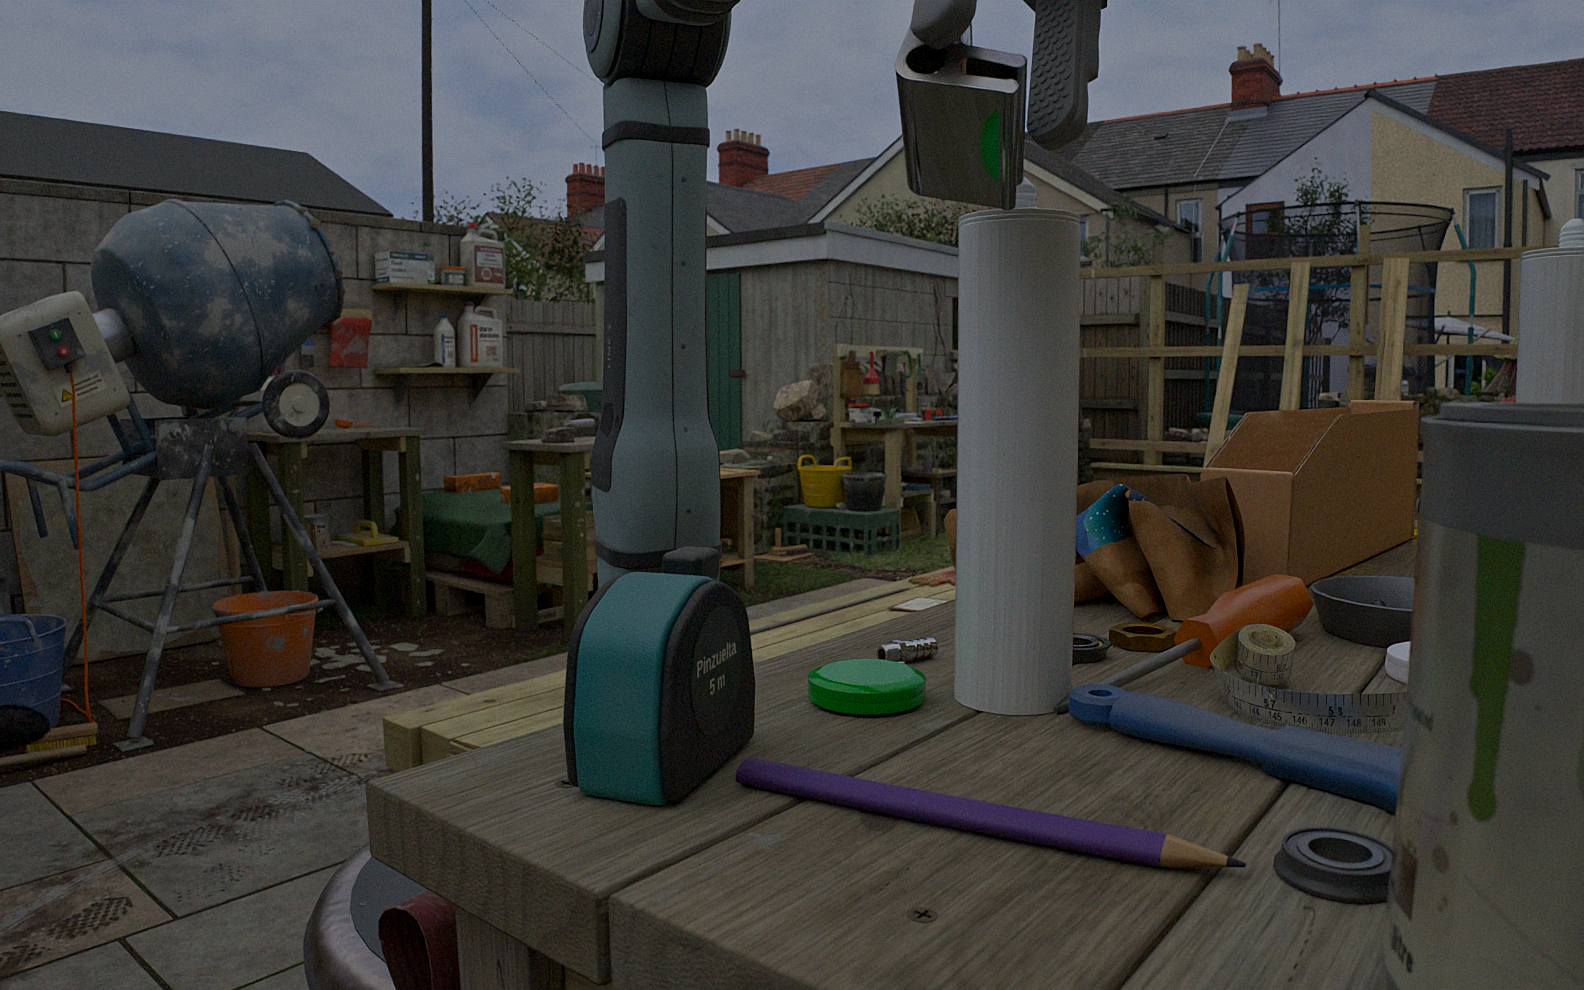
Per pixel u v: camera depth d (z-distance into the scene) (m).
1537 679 0.174
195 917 1.748
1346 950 0.238
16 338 2.526
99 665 3.364
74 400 2.619
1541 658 0.174
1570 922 0.169
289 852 2.015
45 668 2.613
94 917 1.723
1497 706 0.182
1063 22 0.371
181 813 2.184
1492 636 0.183
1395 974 0.212
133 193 3.574
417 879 0.334
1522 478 0.177
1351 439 0.700
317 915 0.928
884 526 5.511
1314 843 0.283
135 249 2.720
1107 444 9.230
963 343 0.427
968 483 0.427
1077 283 0.418
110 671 3.291
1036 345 0.409
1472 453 0.189
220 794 2.297
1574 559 0.168
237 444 2.981
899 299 7.504
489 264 4.620
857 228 6.956
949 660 0.510
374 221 4.319
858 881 0.282
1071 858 0.293
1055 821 0.300
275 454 3.876
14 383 2.583
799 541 5.686
